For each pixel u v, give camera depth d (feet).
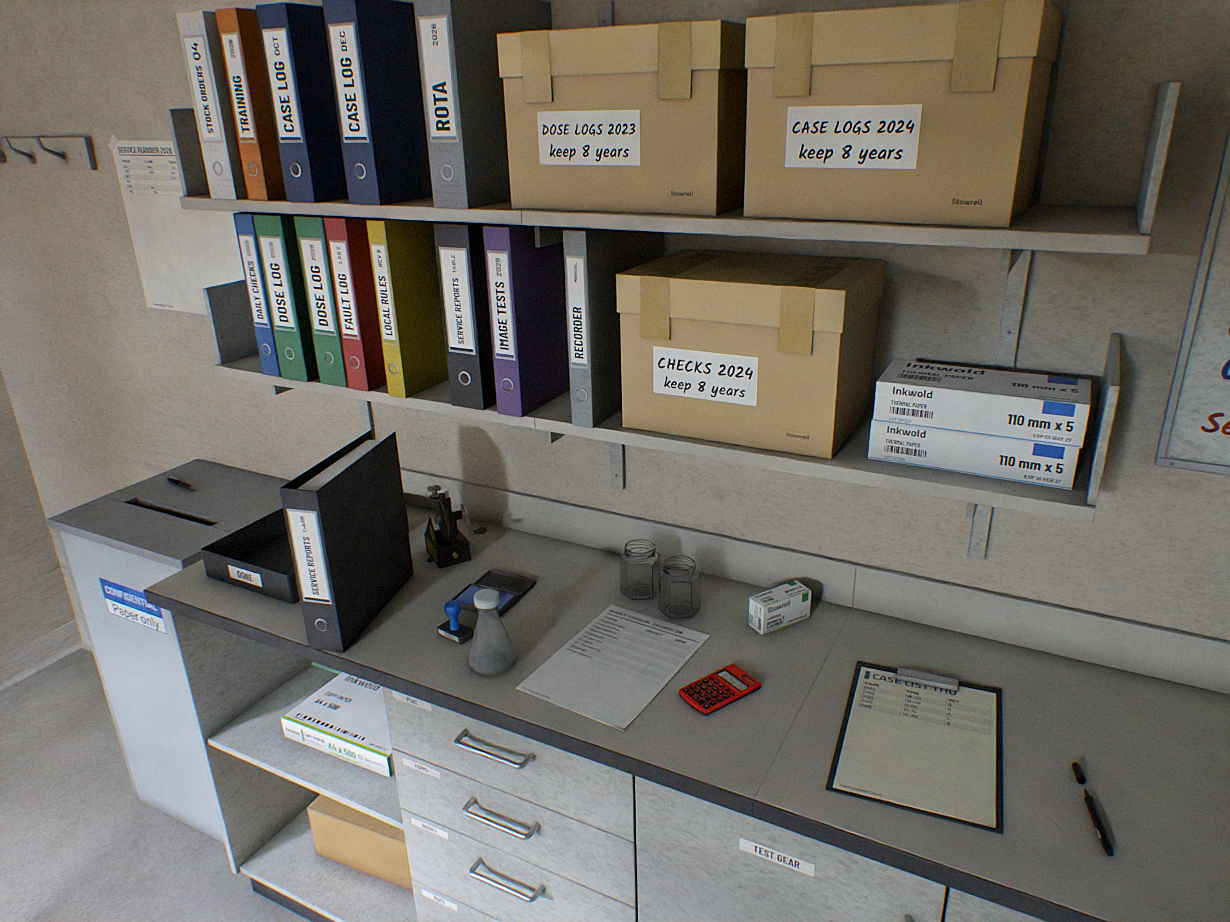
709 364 4.332
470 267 4.695
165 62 6.598
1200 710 4.451
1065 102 4.041
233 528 6.748
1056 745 4.236
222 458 7.972
